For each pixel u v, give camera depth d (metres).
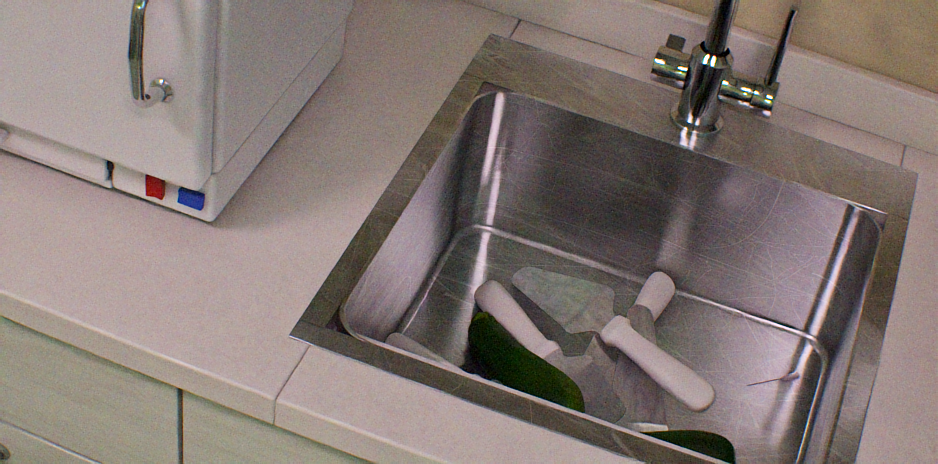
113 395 1.251
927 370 1.251
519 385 1.322
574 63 1.514
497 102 1.472
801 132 1.480
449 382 1.177
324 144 1.376
